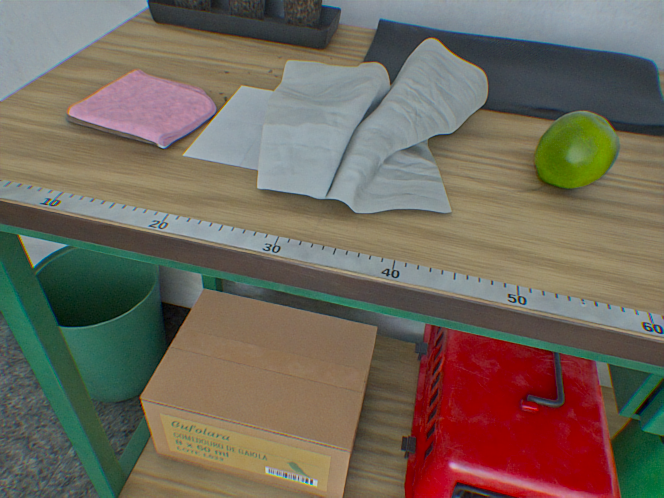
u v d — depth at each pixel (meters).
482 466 0.738
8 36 1.021
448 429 0.777
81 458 0.860
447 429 0.777
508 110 0.649
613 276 0.442
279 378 0.926
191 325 0.999
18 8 0.978
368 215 0.480
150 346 1.253
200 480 0.985
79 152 0.523
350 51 0.759
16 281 0.587
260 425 0.858
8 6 0.980
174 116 0.555
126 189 0.484
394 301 0.430
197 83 0.651
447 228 0.474
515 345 0.898
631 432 0.921
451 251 0.451
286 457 0.901
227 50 0.731
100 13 0.947
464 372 0.850
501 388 0.832
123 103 0.566
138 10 0.927
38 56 1.035
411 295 0.421
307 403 0.893
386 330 1.328
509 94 0.677
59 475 1.171
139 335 1.191
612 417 1.146
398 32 0.776
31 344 0.656
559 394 0.820
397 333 1.326
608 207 0.515
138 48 0.714
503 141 0.597
